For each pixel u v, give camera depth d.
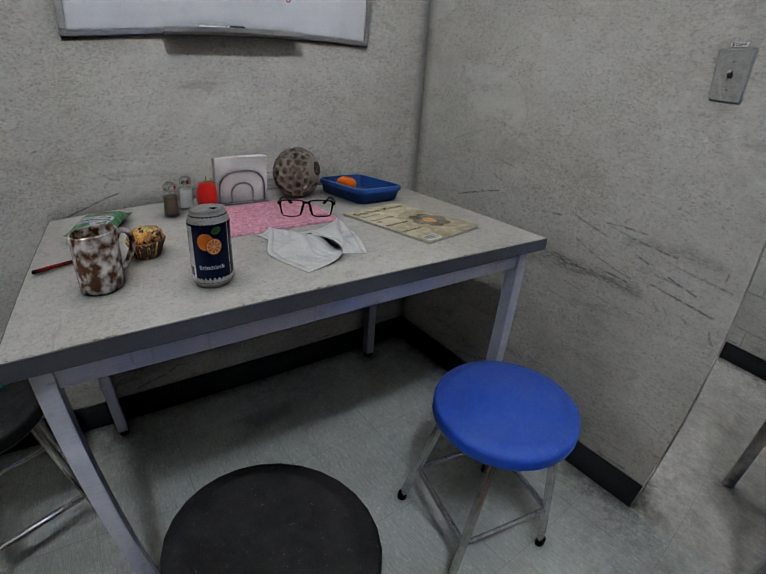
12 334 0.439
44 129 0.814
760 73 0.616
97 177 0.949
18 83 0.737
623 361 1.033
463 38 1.230
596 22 0.863
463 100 1.304
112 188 0.985
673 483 1.133
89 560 0.796
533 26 1.014
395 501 1.096
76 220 0.900
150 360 0.545
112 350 0.471
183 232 0.837
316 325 1.611
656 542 0.941
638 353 0.991
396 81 1.370
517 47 1.079
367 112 1.358
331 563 0.497
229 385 1.471
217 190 1.026
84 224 0.767
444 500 1.106
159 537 0.900
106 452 1.121
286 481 0.618
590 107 0.954
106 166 0.952
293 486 0.611
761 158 0.652
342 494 0.609
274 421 1.351
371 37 1.242
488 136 1.258
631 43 0.810
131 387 1.239
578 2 0.882
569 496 1.116
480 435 0.744
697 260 0.818
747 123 0.657
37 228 0.894
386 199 1.181
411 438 1.328
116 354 0.476
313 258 0.737
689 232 0.821
